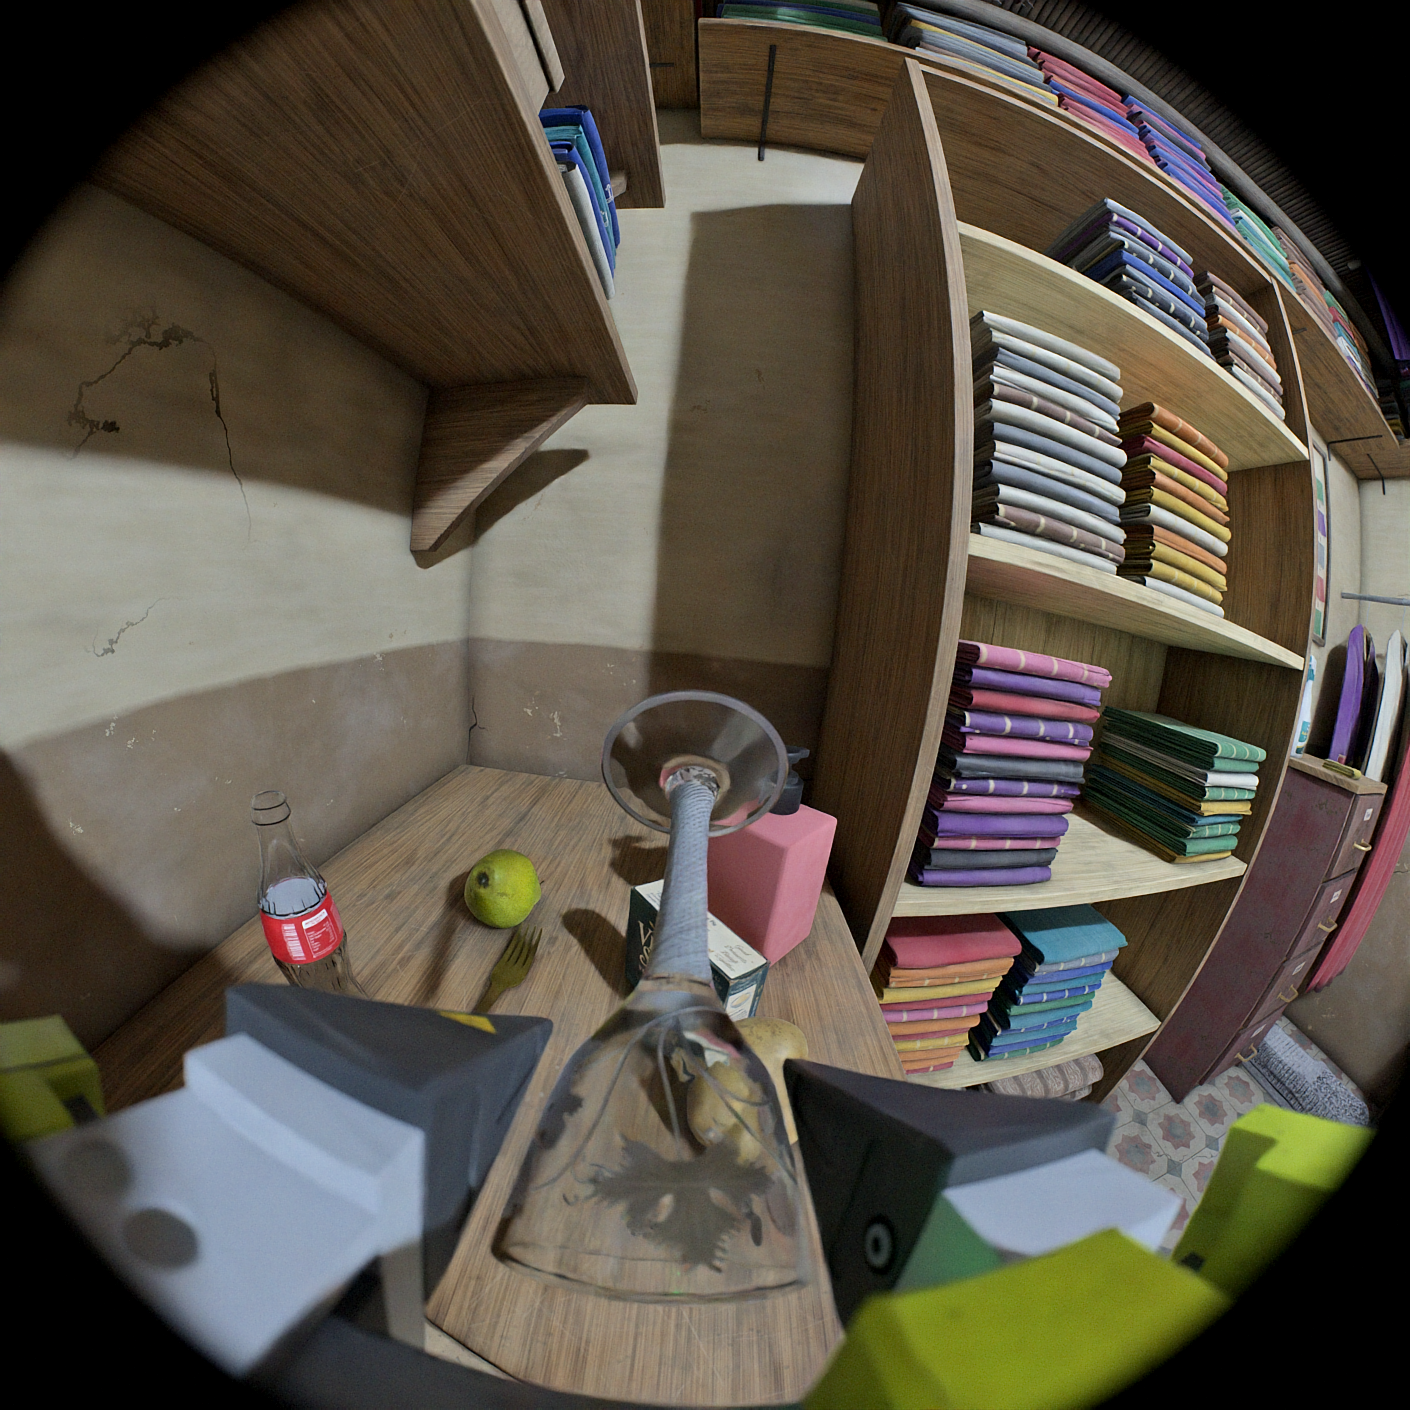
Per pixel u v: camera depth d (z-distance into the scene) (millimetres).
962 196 403
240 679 285
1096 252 292
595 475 658
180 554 205
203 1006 181
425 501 502
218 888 254
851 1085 56
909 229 328
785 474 646
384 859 428
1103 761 649
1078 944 468
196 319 144
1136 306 256
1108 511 344
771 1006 309
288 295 213
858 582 585
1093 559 354
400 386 413
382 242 190
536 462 655
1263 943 511
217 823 260
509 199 176
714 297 580
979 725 399
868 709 520
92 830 142
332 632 401
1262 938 519
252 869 296
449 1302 81
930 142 229
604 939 372
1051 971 472
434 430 481
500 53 67
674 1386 59
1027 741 404
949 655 361
